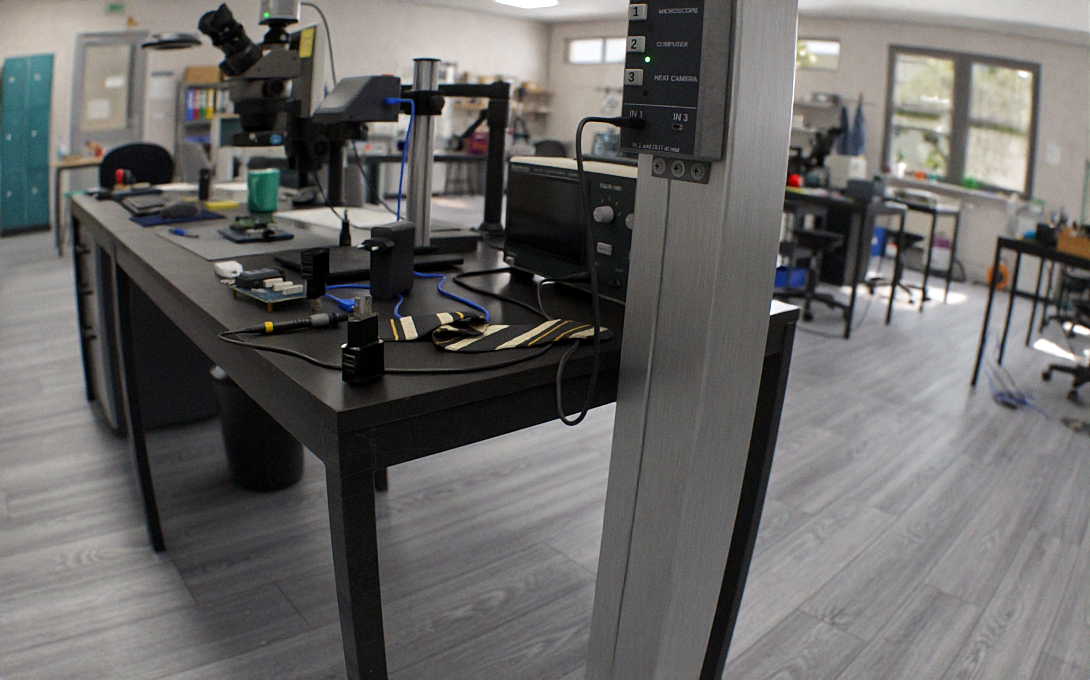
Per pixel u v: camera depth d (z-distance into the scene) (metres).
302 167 1.225
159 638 1.192
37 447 1.837
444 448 0.600
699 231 0.607
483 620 1.414
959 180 6.462
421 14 8.822
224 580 1.420
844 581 1.593
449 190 9.909
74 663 1.052
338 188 1.301
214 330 0.731
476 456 2.155
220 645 1.216
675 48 0.548
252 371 0.658
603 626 0.774
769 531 1.823
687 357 0.638
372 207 1.706
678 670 0.761
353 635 0.581
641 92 0.582
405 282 0.867
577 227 0.876
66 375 2.431
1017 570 1.595
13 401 2.125
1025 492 2.041
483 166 10.053
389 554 1.614
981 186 6.294
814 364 3.293
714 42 0.533
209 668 1.146
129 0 6.174
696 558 0.707
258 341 0.659
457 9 9.165
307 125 1.205
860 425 2.578
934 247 6.410
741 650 1.353
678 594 0.704
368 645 0.591
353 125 0.947
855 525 1.856
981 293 5.797
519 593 1.517
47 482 1.658
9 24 5.249
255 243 1.158
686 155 0.561
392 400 0.548
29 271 4.180
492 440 2.274
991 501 1.985
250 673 1.159
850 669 1.280
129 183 2.698
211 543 1.547
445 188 9.423
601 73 9.780
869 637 1.378
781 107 0.608
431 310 0.808
